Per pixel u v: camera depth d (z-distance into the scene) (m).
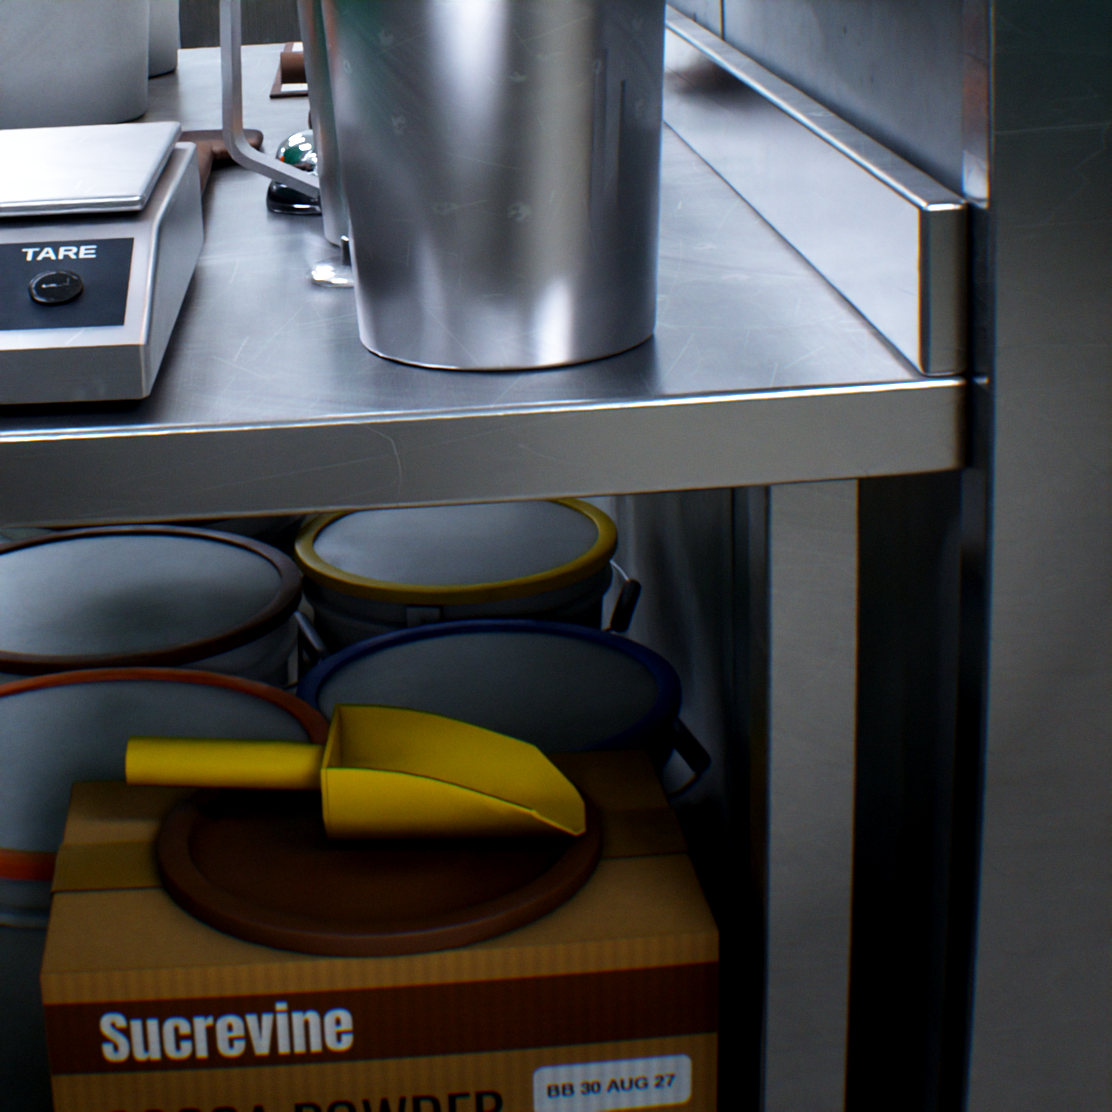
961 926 0.905
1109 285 0.842
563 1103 0.997
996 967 0.891
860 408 0.876
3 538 1.860
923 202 0.865
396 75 0.911
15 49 1.588
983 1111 0.903
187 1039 0.991
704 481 0.881
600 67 0.896
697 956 0.986
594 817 1.079
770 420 0.877
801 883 0.948
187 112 1.679
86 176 1.004
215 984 0.986
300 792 1.147
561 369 0.924
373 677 1.527
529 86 0.888
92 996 0.987
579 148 0.898
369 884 1.041
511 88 0.891
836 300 1.006
